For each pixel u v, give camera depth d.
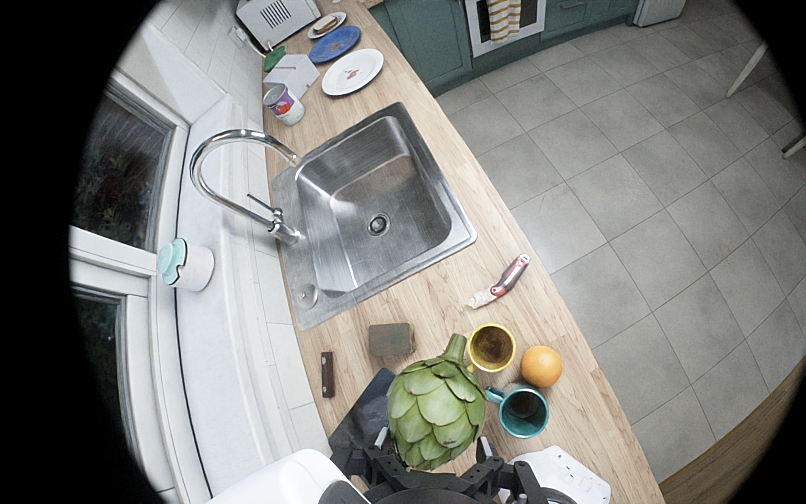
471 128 1.800
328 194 0.914
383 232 0.840
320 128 0.819
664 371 1.127
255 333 0.504
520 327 0.517
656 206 1.379
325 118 0.830
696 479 0.902
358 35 0.931
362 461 0.161
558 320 0.506
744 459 0.850
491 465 0.162
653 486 0.365
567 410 0.452
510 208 1.564
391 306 0.586
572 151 1.592
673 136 1.476
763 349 0.999
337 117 0.817
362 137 0.796
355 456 0.162
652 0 1.520
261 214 0.699
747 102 1.414
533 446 0.444
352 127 0.779
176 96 0.626
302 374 0.565
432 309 0.565
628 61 1.728
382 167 0.922
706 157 1.385
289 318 0.622
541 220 1.504
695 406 1.029
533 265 0.549
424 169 0.676
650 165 1.456
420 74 1.650
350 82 0.858
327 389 0.532
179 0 0.550
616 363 1.199
